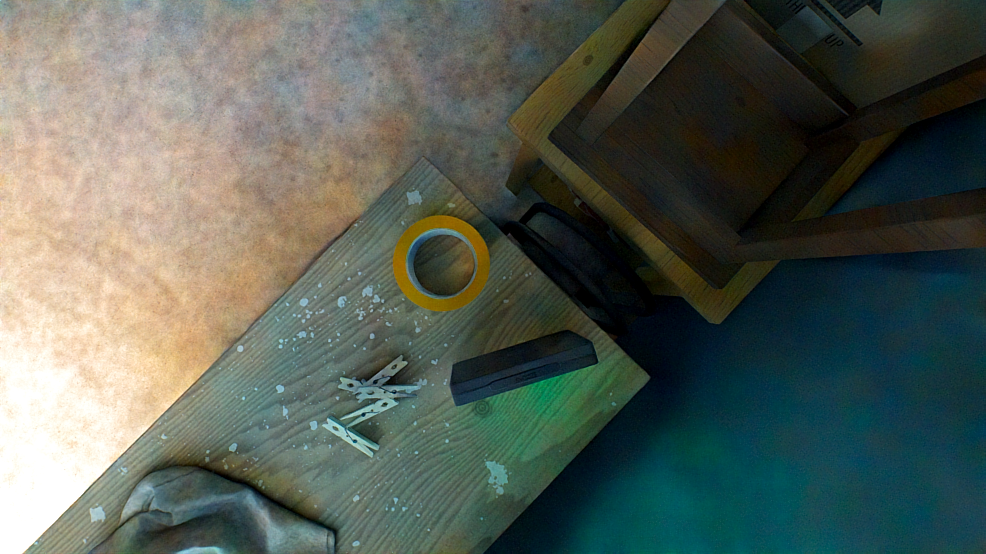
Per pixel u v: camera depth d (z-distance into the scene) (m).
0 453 0.931
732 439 0.420
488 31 0.972
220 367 0.486
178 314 0.945
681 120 0.540
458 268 0.491
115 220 0.952
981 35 0.415
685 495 0.412
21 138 0.958
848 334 0.408
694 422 0.482
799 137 0.540
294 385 0.486
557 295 0.491
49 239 0.949
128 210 0.953
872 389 0.346
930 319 0.353
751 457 0.386
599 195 0.556
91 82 0.963
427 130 0.963
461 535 0.480
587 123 0.496
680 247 0.534
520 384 0.385
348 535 0.480
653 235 0.554
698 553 0.354
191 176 0.956
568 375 0.487
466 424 0.485
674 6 0.285
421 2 0.974
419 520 0.481
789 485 0.338
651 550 0.393
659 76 0.542
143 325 0.943
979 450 0.261
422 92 0.966
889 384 0.338
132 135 0.959
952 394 0.297
